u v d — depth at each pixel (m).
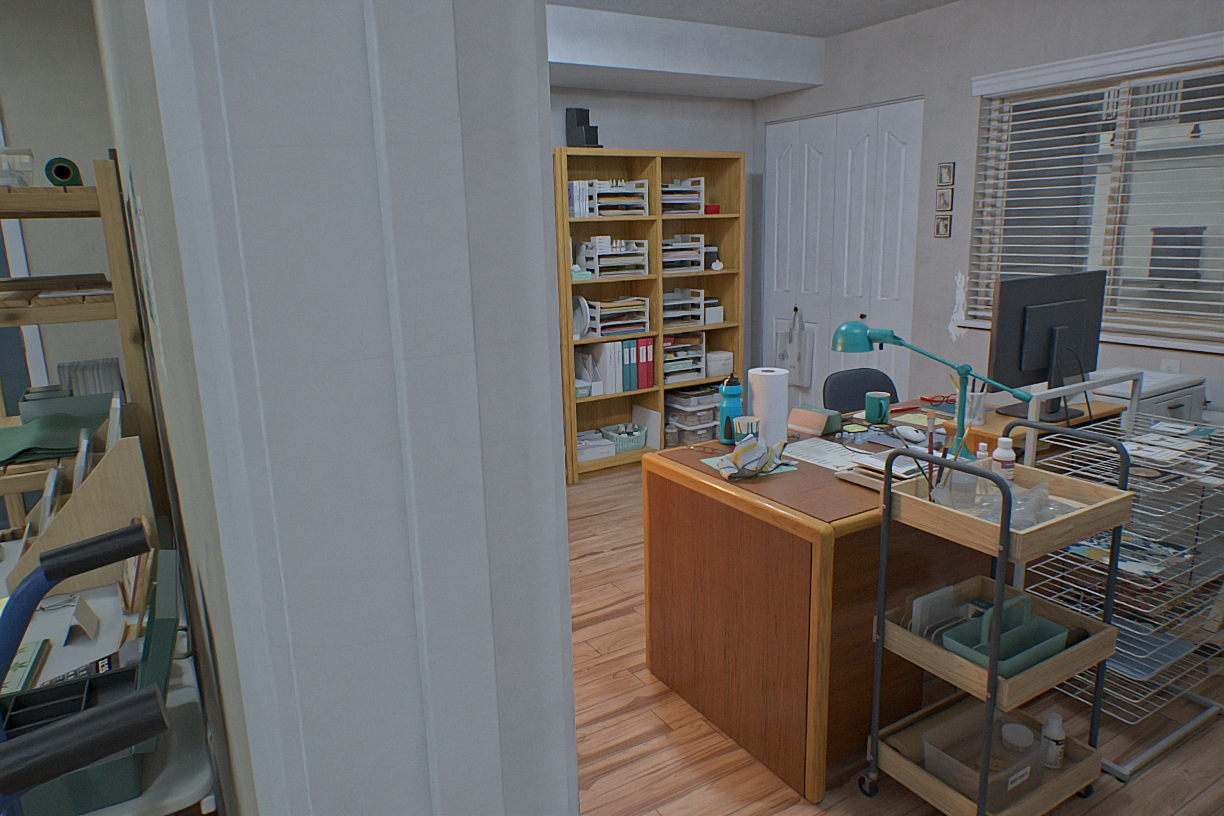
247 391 0.295
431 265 0.306
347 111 0.291
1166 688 2.412
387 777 0.346
